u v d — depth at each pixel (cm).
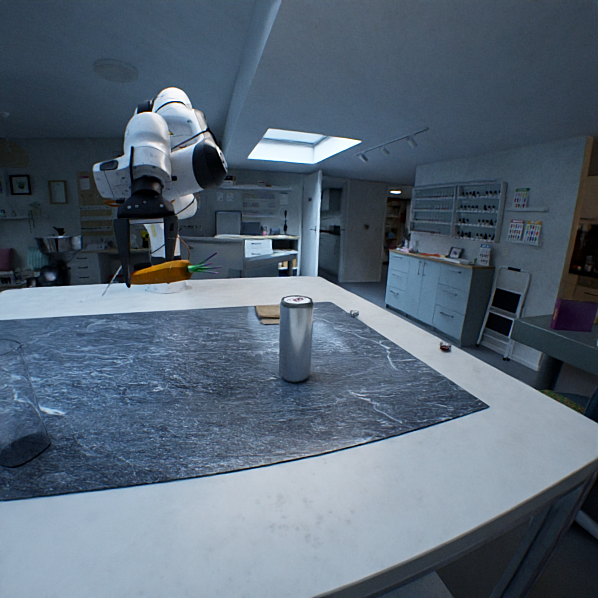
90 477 28.9
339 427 40.8
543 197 230.2
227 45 189.5
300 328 49.0
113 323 76.1
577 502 38.9
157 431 37.6
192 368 55.4
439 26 102.1
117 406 41.9
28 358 53.6
